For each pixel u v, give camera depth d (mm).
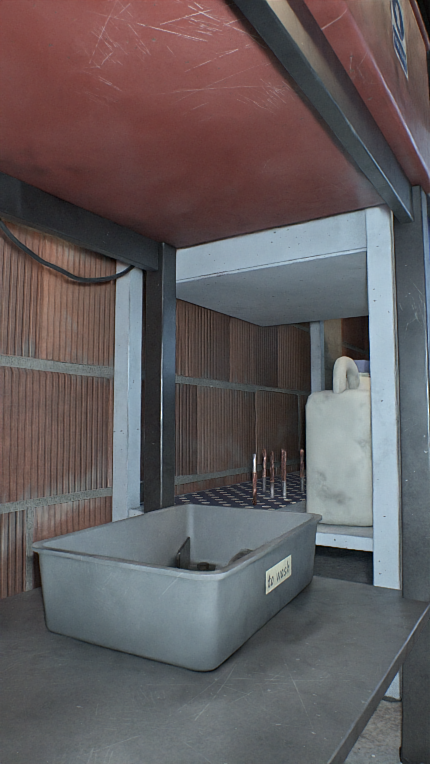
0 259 879
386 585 734
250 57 401
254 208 699
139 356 1059
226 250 974
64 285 997
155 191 647
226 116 483
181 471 1293
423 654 574
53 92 444
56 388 971
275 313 1322
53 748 312
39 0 340
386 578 734
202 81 431
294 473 1700
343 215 853
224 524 726
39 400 937
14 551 875
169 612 425
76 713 353
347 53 394
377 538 746
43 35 374
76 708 359
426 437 591
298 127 501
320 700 372
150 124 496
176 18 359
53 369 968
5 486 867
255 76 424
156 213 717
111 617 453
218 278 997
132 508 1016
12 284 898
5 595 855
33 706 360
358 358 2571
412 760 568
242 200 673
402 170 575
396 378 749
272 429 1727
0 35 372
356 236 838
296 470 1876
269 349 1732
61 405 979
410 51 550
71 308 1010
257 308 1264
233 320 1540
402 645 464
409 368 607
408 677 580
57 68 412
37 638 479
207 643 412
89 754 307
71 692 382
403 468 603
